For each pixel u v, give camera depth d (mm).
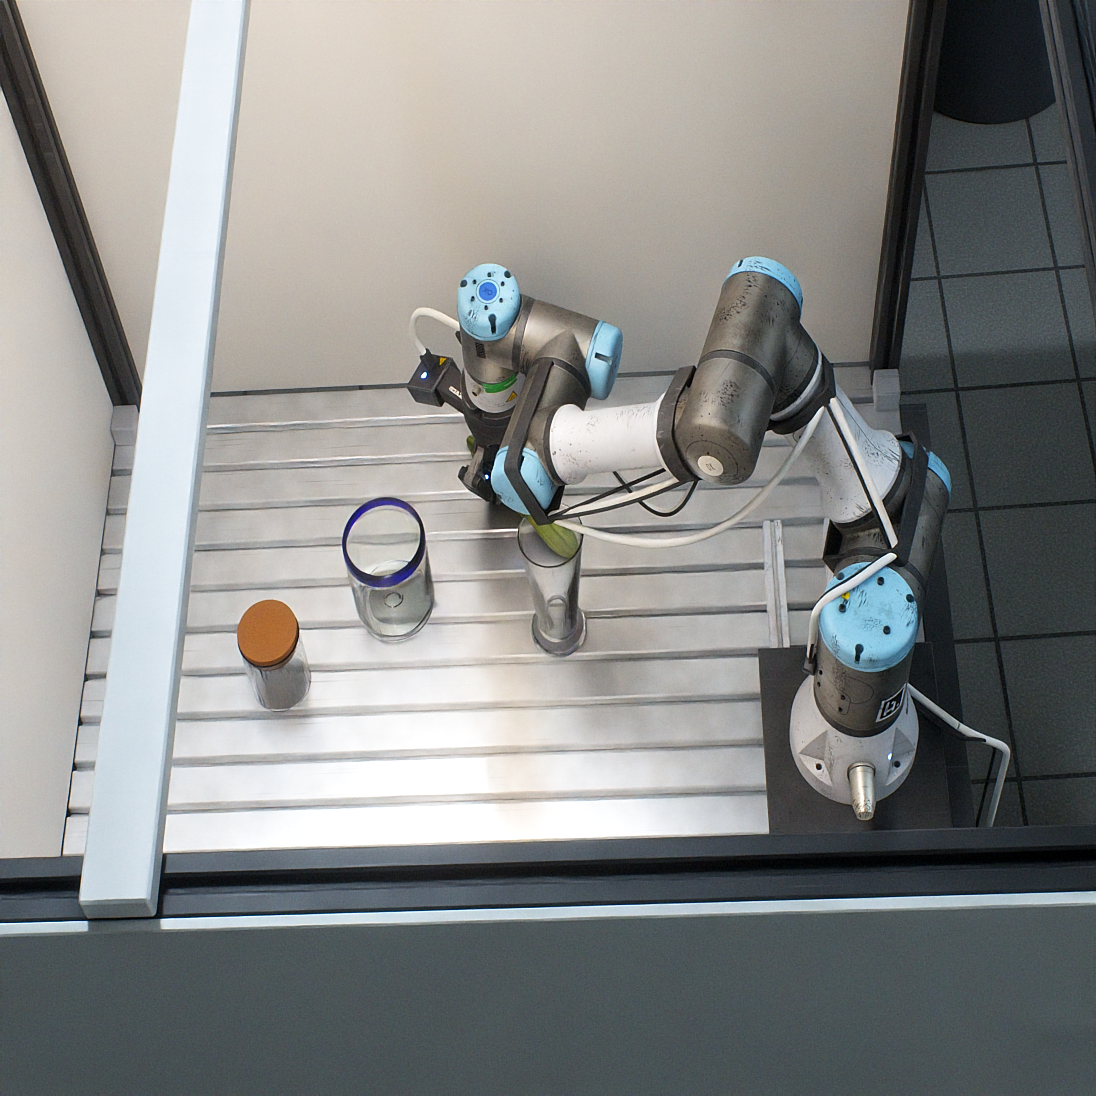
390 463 2123
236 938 916
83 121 1865
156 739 942
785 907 893
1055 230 3189
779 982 951
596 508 1746
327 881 924
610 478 2077
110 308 2050
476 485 1961
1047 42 1178
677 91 1831
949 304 3131
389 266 2016
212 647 2012
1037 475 2960
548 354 1789
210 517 2092
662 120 1859
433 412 2137
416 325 2085
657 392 2127
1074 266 3150
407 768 1927
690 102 1841
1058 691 2780
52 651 1901
